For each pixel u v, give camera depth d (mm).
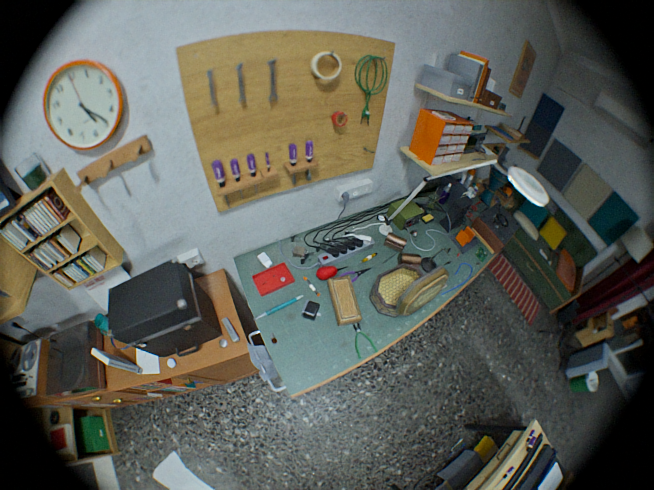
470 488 412
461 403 1195
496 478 367
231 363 853
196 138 508
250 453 939
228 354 740
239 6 290
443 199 1280
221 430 1022
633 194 704
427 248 1084
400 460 934
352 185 1026
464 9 444
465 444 937
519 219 1959
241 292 1266
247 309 1275
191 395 1156
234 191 722
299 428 1125
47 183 227
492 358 1423
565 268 1588
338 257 974
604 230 1149
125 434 732
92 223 419
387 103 767
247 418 1128
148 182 524
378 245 1078
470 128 796
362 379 1400
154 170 513
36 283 344
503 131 1206
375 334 795
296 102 586
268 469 869
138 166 467
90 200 406
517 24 523
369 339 772
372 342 763
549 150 1651
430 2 411
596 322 1221
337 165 876
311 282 931
